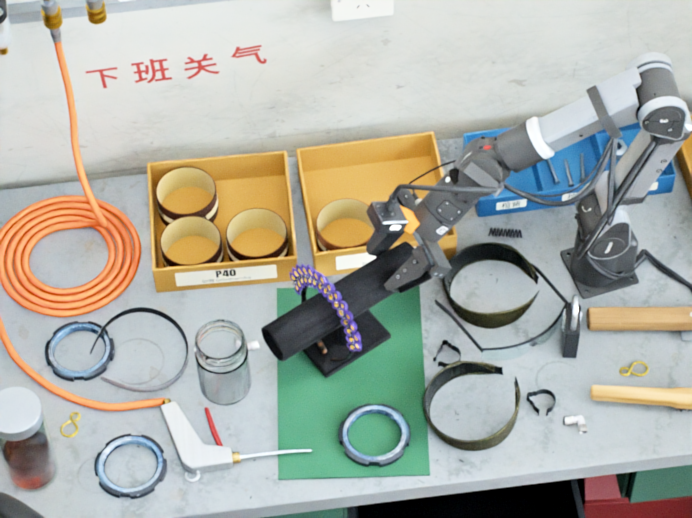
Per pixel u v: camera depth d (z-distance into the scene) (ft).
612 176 8.391
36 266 9.515
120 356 9.211
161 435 8.964
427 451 8.873
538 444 8.899
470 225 9.604
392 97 9.685
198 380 9.128
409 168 9.795
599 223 8.499
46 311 9.328
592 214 9.034
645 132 8.622
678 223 9.586
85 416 9.029
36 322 9.330
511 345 9.046
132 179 9.806
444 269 8.684
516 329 9.254
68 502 8.777
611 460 8.844
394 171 9.786
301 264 9.491
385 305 9.328
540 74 9.684
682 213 9.620
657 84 8.259
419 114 9.826
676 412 8.980
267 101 9.586
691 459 8.904
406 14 9.182
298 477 8.810
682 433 8.917
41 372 9.170
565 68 9.670
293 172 9.811
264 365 9.168
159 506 8.756
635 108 8.271
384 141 9.686
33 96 9.329
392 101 9.711
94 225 9.558
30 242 9.557
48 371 9.172
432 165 9.803
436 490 8.835
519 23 9.341
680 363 9.129
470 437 8.926
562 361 9.148
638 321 9.136
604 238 8.960
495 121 9.954
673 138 8.391
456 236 9.331
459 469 8.833
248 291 9.407
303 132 9.826
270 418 9.004
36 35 8.975
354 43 9.308
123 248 9.536
